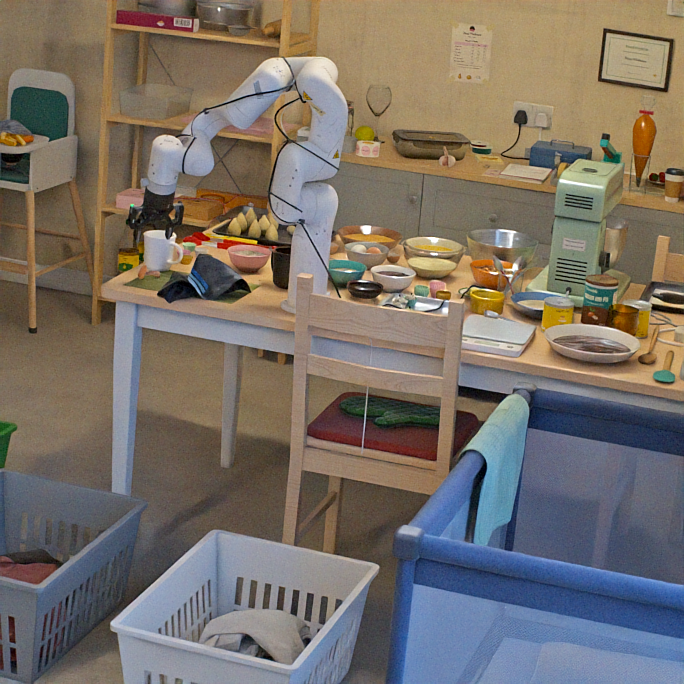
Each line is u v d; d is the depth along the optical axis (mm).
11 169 6536
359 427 4340
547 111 6163
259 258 4562
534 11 6095
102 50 6671
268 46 6071
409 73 6301
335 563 4080
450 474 3372
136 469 5227
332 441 4287
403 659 3136
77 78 6735
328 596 4097
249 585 4157
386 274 4536
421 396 6098
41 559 4179
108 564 4192
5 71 6830
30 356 6162
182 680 3869
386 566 4708
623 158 6126
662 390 3952
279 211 4159
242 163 6601
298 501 4306
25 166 6634
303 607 4122
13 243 7012
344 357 4247
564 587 3004
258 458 5400
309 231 4227
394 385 4117
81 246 6913
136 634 3628
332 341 4246
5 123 6331
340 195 6024
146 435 5509
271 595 4143
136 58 6633
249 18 6290
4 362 6074
